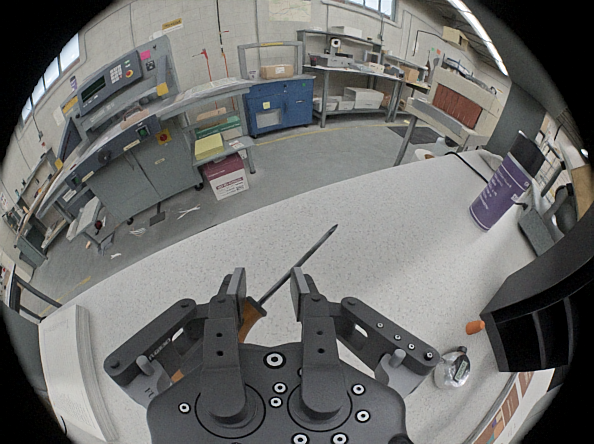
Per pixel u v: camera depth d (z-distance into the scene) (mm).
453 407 95
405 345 59
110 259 1173
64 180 486
